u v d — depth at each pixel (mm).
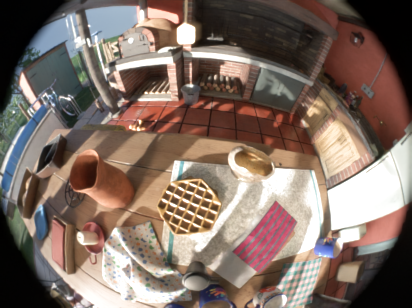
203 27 1408
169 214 325
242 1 859
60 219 221
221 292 189
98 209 326
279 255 278
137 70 1820
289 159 488
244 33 1415
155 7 1022
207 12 1137
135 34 880
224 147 501
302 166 472
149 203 367
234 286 231
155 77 2334
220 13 1138
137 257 238
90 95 2197
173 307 163
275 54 1621
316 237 293
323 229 306
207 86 1978
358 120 817
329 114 1139
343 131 905
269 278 237
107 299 128
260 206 375
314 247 269
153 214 350
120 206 310
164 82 2077
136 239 287
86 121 1634
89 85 2607
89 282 147
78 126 1568
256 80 1596
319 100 1312
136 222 328
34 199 227
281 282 218
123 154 458
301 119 1842
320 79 1204
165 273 228
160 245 299
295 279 214
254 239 313
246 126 1648
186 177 403
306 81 1323
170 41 1200
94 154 240
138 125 1570
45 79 921
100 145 475
